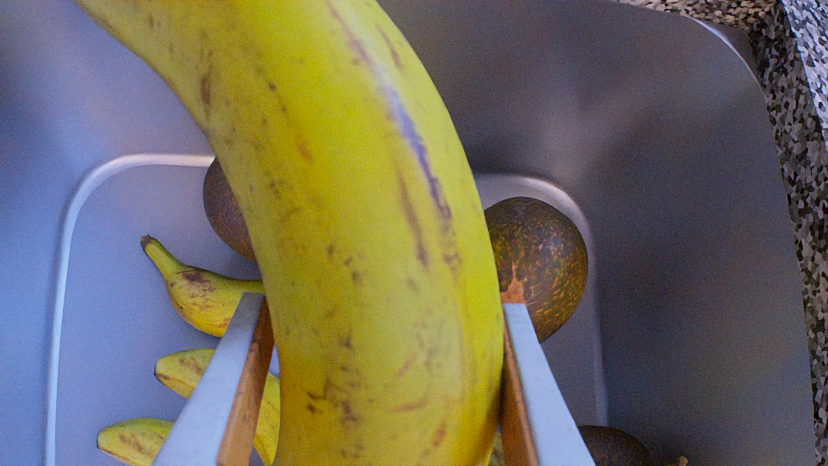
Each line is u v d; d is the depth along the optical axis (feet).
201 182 1.231
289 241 0.275
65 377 1.071
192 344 1.138
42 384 1.039
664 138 1.076
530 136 1.213
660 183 1.116
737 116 0.911
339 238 0.265
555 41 0.942
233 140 0.281
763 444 0.805
